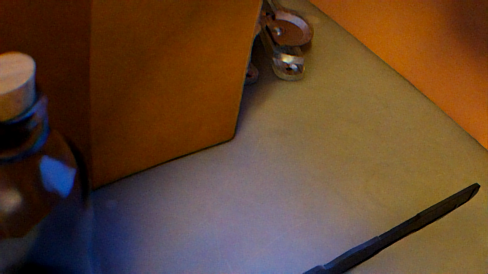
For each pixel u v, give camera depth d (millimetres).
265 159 245
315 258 224
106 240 196
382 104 295
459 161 288
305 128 265
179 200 217
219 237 214
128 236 200
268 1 304
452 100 308
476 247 256
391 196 257
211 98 214
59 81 153
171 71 188
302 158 253
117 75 171
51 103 157
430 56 303
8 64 97
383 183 260
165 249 203
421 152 282
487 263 253
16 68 97
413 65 314
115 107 181
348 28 333
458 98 304
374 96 297
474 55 285
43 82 148
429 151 284
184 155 230
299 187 242
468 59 288
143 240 202
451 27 285
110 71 167
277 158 248
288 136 258
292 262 219
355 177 257
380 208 251
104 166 199
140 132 200
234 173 235
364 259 228
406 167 272
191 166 229
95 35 151
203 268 204
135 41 165
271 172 242
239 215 223
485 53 280
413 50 309
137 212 207
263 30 291
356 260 223
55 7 131
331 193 246
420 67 312
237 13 187
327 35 318
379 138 278
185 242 208
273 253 218
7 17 120
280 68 280
